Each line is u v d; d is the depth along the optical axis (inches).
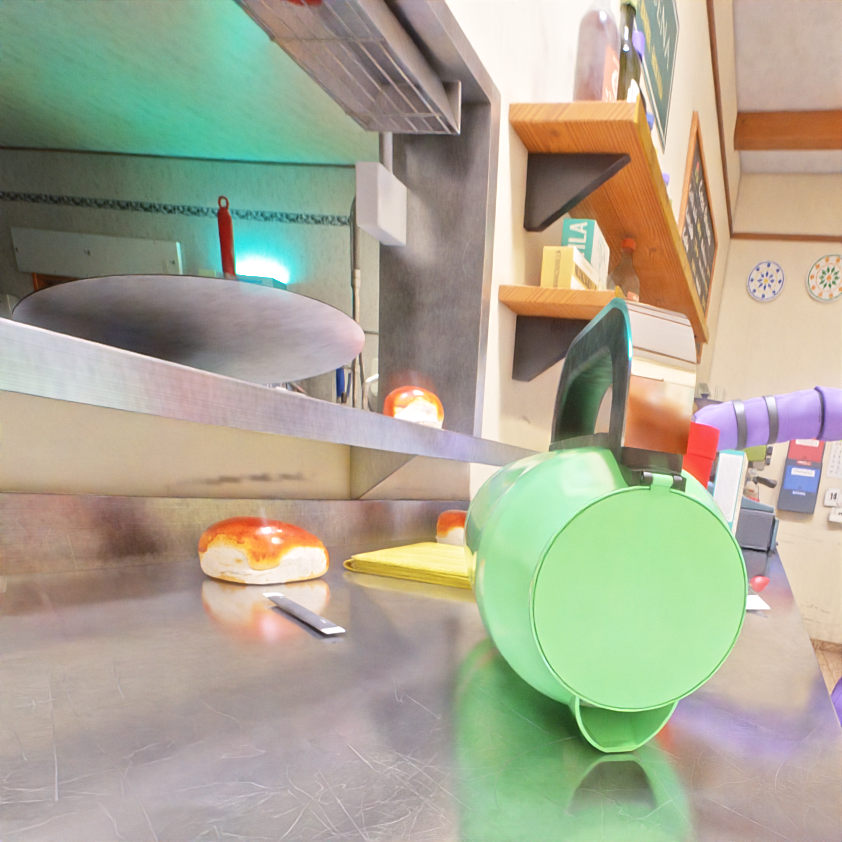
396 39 26.72
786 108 114.17
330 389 173.45
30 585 14.44
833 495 147.47
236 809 6.87
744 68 105.65
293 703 9.85
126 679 9.92
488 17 31.58
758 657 17.08
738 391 148.84
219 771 7.59
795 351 143.23
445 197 34.62
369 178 32.93
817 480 145.12
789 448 148.27
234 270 48.07
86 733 8.11
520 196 38.10
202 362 20.83
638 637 8.64
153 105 149.65
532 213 38.74
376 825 6.93
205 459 20.20
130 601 14.20
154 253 183.06
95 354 12.04
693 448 17.63
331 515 25.60
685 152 80.41
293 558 17.92
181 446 19.32
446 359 36.93
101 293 15.44
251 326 18.79
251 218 172.96
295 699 10.02
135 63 133.90
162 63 132.11
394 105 29.97
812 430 31.47
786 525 153.39
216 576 17.29
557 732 10.20
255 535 17.04
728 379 148.79
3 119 170.73
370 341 172.12
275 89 133.74
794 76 105.96
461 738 9.46
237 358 21.07
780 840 7.80
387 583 20.05
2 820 6.27
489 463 29.71
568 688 8.47
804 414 30.83
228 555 16.97
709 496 9.59
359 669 11.81
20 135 179.22
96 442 16.99
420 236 35.55
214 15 114.50
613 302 8.95
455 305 35.97
